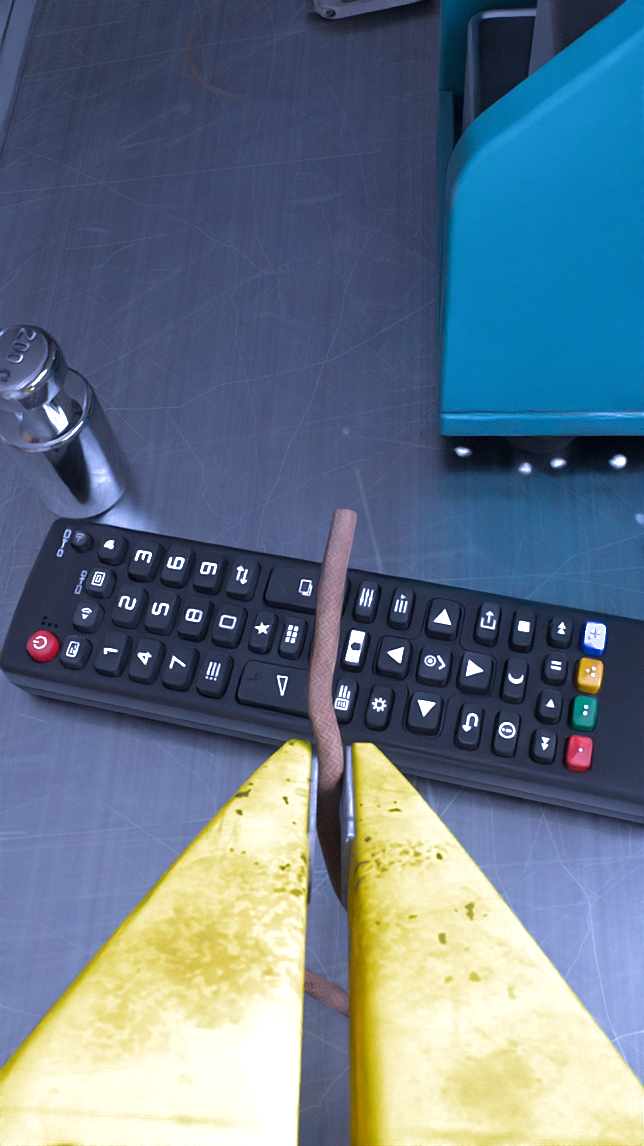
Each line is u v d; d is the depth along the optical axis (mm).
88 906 232
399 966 129
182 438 288
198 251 320
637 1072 208
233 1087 110
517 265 209
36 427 248
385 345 297
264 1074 112
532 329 227
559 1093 112
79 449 252
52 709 255
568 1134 107
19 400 232
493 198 193
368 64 352
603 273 210
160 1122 105
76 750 249
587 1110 110
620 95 170
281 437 286
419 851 154
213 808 240
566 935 221
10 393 230
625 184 188
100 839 239
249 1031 117
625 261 206
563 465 274
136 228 326
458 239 203
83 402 251
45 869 237
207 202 329
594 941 220
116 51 366
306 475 279
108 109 353
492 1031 120
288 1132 106
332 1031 217
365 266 311
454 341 233
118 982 124
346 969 222
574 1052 118
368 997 125
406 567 264
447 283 216
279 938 133
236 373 297
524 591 258
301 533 271
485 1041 118
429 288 305
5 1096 107
